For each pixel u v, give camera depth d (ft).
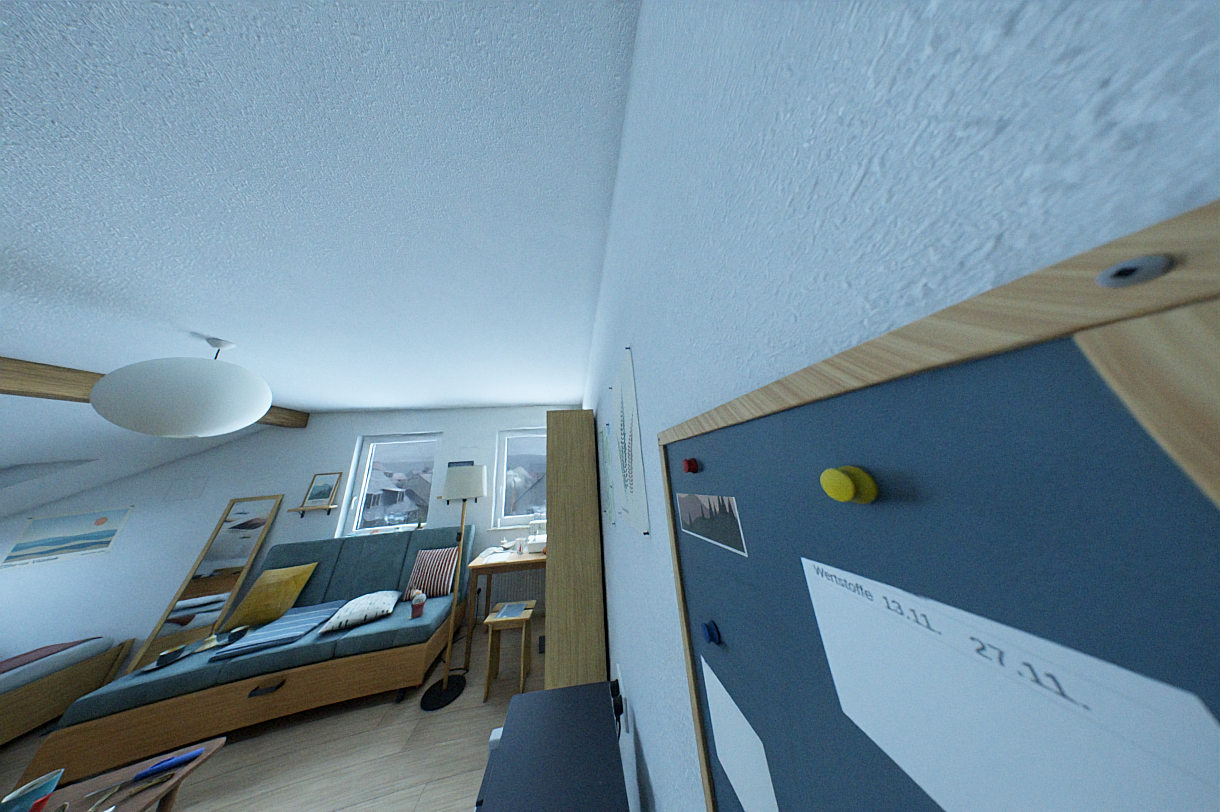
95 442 8.302
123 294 4.269
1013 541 0.333
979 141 0.379
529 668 6.988
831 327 0.548
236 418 5.193
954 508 0.371
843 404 0.494
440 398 9.871
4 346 5.616
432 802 4.653
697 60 1.082
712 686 1.021
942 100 0.413
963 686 0.385
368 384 8.104
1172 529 0.268
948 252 0.396
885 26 0.486
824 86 0.575
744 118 0.805
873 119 0.488
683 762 1.447
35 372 6.176
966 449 0.358
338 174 2.673
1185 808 0.289
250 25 1.938
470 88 2.130
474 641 8.412
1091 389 0.290
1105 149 0.312
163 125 2.427
